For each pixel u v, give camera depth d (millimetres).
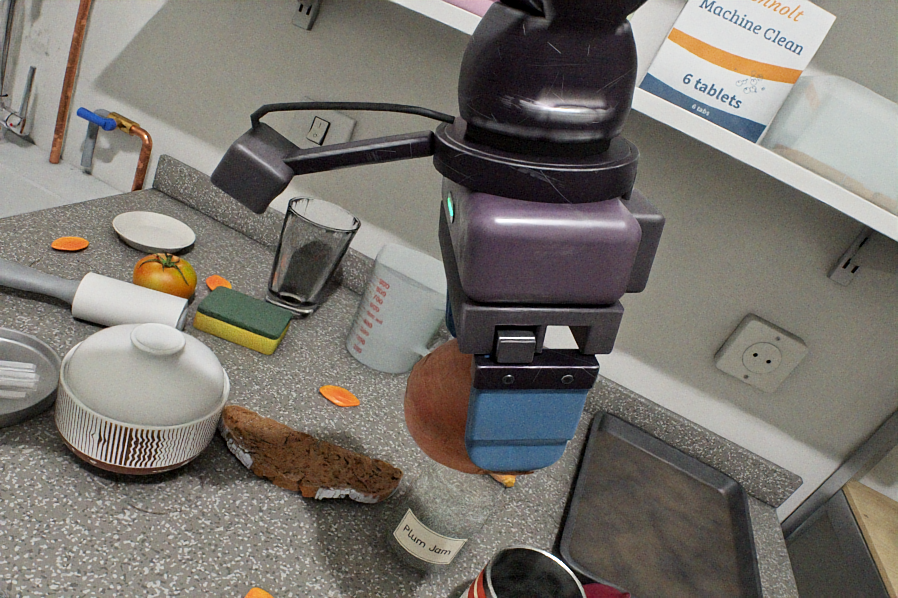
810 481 827
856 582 642
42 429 477
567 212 184
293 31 810
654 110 495
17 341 540
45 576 377
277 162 217
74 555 399
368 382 722
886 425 751
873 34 624
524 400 213
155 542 434
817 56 649
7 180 894
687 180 738
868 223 476
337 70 812
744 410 819
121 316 598
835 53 642
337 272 902
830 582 872
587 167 186
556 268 188
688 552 670
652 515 707
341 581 470
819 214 707
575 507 627
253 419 573
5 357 520
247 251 886
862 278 717
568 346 860
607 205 191
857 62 639
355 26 784
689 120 490
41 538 399
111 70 911
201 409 454
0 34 869
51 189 891
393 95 803
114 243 761
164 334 460
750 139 603
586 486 708
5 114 916
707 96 597
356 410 667
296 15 788
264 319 693
